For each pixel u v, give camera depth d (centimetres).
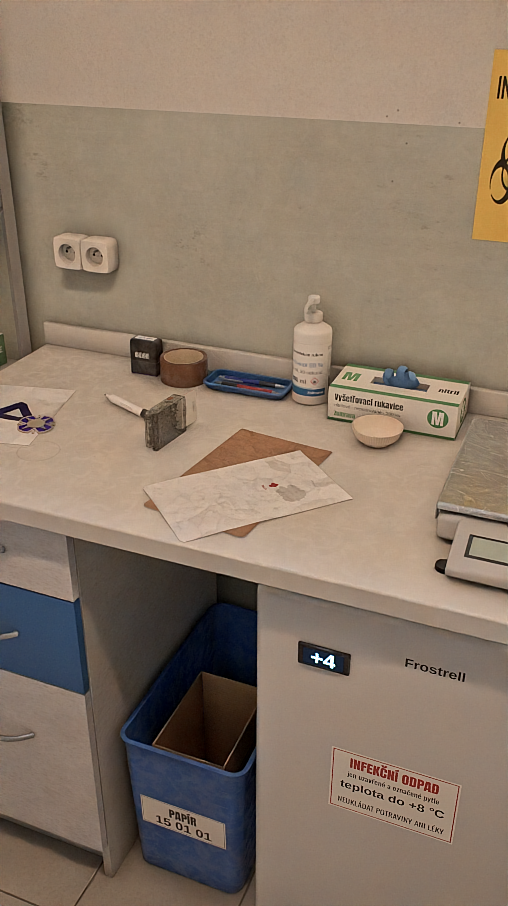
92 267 177.1
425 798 131.9
